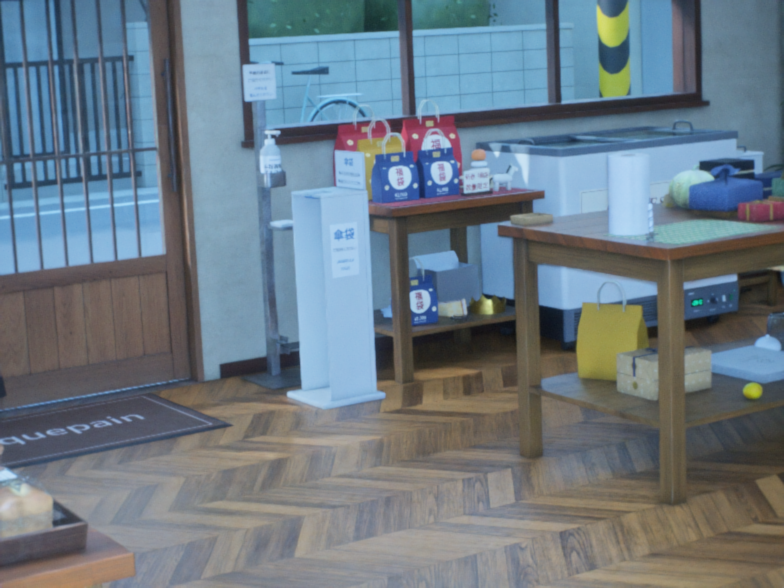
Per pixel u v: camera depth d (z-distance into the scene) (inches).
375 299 275.30
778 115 321.60
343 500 192.62
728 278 284.56
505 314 262.19
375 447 215.48
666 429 183.86
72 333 248.75
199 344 257.77
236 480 202.90
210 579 167.31
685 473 185.17
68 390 249.21
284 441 220.55
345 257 237.22
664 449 184.60
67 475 208.38
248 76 250.76
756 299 308.26
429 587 162.24
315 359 246.51
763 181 216.71
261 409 239.12
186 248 255.57
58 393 248.38
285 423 230.28
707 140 277.81
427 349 276.20
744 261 186.98
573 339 267.30
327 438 221.14
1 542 84.38
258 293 262.94
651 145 271.07
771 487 189.97
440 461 207.43
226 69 254.85
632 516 181.71
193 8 250.48
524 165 269.48
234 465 209.76
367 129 263.19
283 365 266.74
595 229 195.18
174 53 250.08
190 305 257.09
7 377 243.93
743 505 183.74
